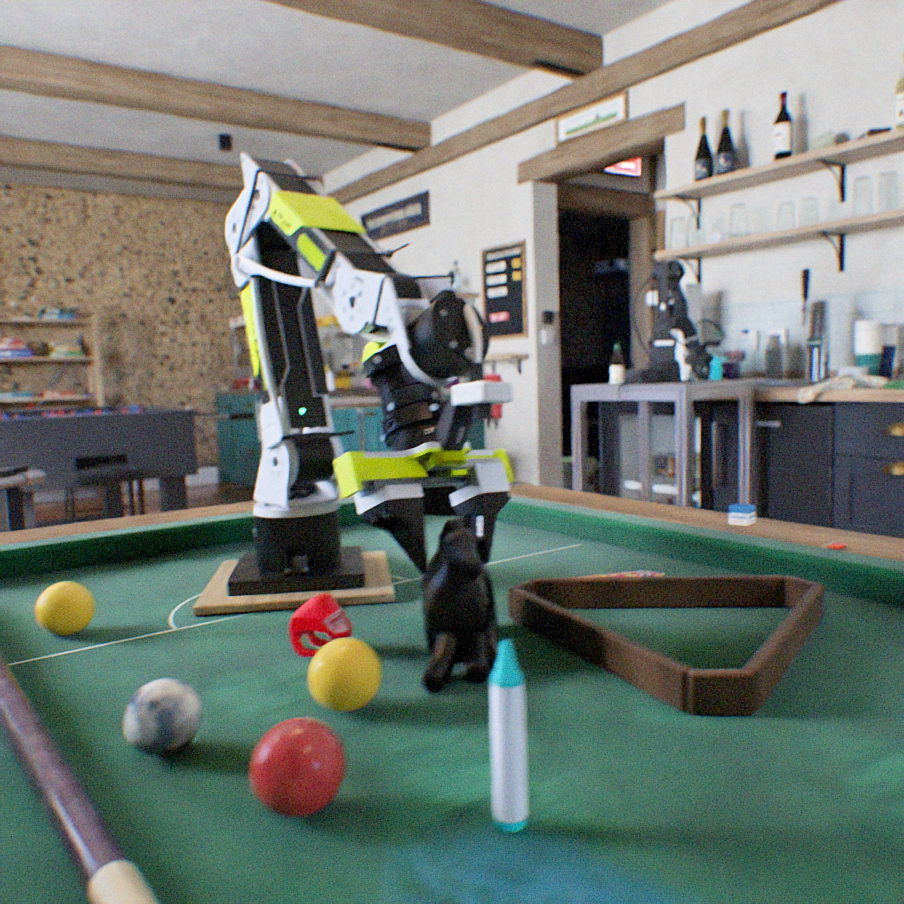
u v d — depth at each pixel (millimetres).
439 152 5414
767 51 3478
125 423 3233
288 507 843
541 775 458
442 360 645
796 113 3394
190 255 7726
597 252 10900
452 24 3677
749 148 3588
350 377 6075
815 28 3296
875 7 3096
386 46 4272
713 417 3206
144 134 5648
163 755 487
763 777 448
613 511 1068
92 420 3160
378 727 528
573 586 769
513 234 4963
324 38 4144
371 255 765
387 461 652
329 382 6054
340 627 669
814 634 678
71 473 3128
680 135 3885
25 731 489
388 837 402
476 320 654
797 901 344
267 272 799
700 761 468
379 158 6183
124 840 407
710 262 3807
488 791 442
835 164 3213
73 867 386
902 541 837
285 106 4957
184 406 7785
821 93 3298
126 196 7359
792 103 3405
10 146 5578
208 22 3913
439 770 468
